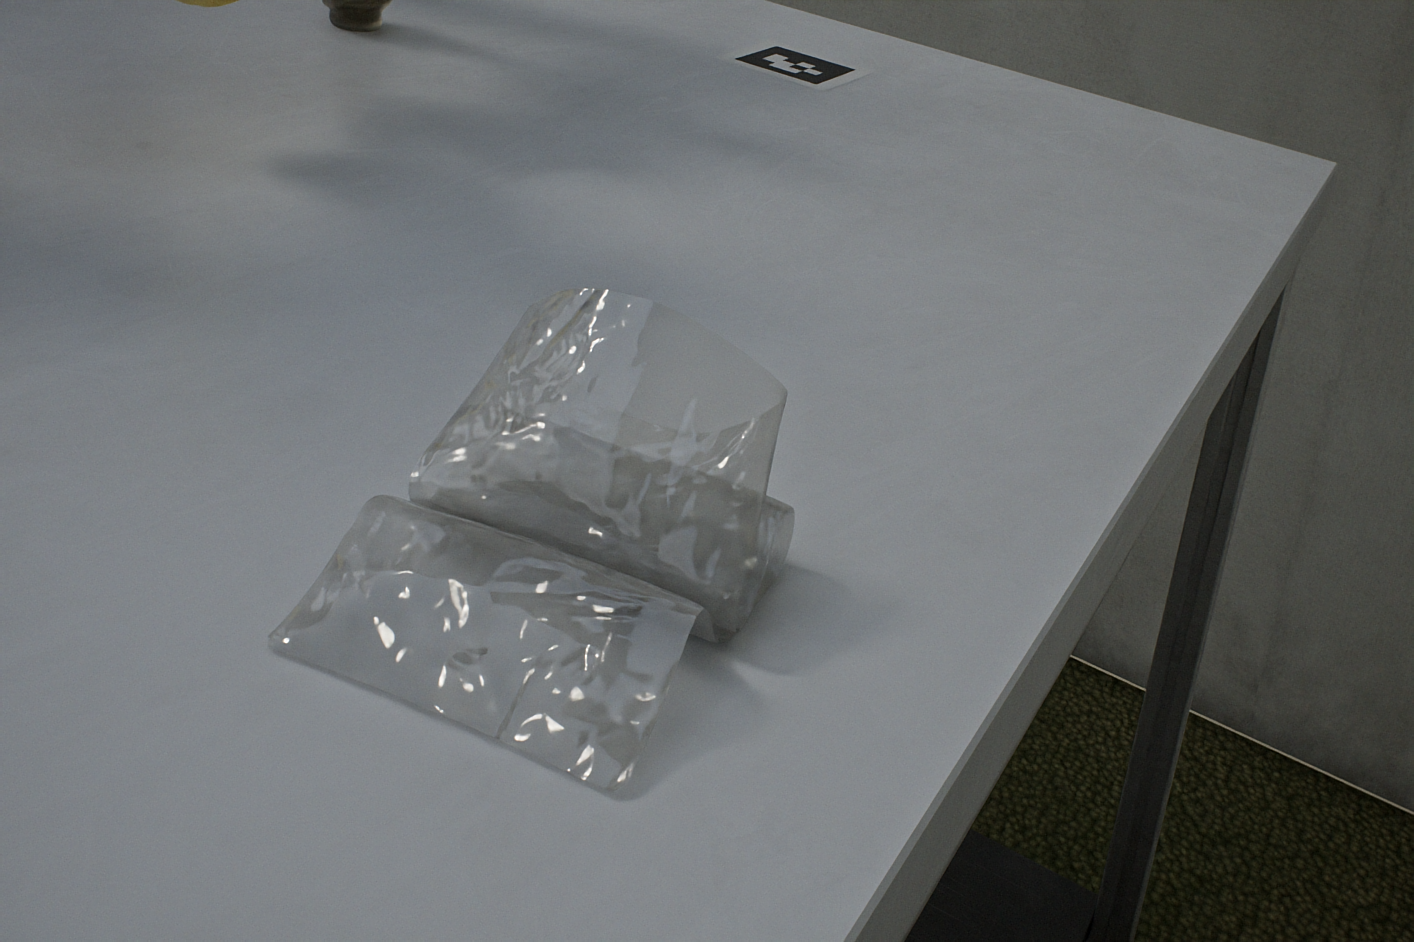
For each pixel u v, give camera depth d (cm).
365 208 65.1
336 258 59.8
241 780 33.3
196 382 49.0
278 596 39.4
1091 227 78.6
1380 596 176.6
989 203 79.5
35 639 36.4
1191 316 69.0
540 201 69.2
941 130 91.2
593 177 73.4
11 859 30.3
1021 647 42.7
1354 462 174.4
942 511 49.0
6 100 70.2
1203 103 173.3
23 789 32.0
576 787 34.7
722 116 86.5
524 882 31.9
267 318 54.0
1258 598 184.3
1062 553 47.8
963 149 88.1
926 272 68.7
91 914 29.4
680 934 31.3
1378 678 179.1
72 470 43.3
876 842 34.6
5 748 33.0
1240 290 73.3
